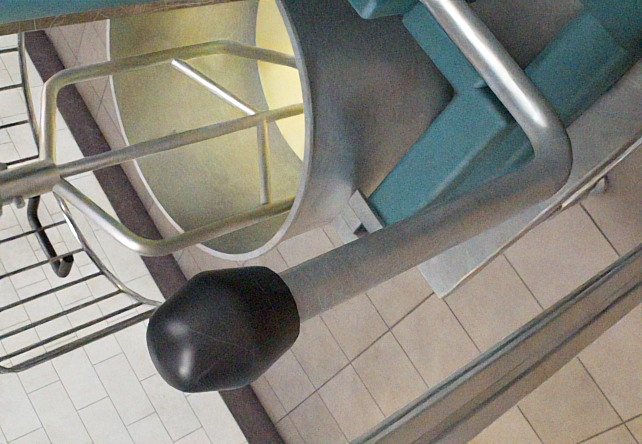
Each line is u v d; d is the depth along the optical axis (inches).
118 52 30.45
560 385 52.96
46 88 23.43
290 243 73.04
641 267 28.56
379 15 20.99
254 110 26.96
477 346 58.13
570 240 48.91
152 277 90.01
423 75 25.28
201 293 8.21
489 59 14.17
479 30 14.33
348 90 22.99
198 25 32.64
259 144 26.29
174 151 32.32
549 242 50.24
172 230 90.91
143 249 21.87
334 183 24.43
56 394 77.29
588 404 51.52
